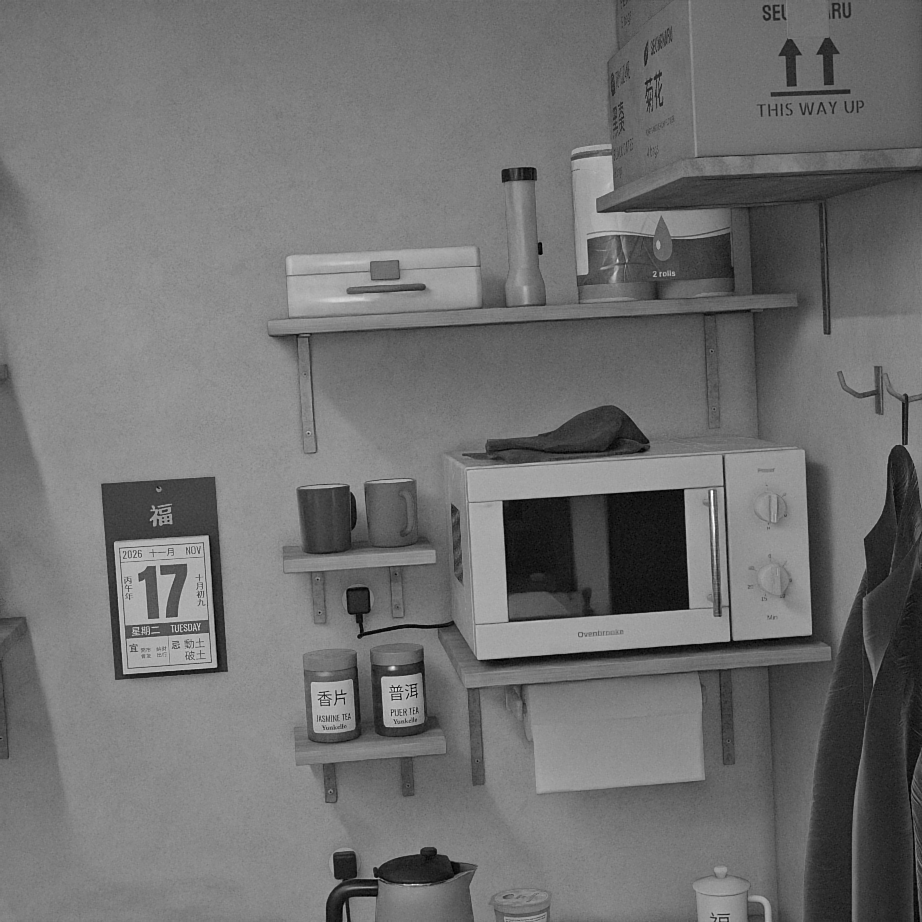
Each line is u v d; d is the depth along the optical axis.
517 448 2.363
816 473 2.406
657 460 2.292
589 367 2.656
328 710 2.519
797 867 2.623
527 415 2.651
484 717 2.677
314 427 2.618
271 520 2.620
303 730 2.616
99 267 2.567
